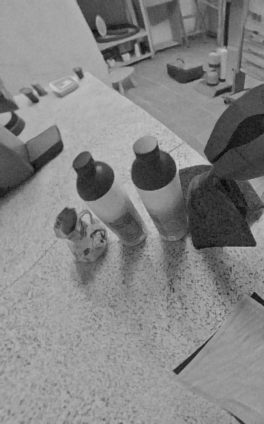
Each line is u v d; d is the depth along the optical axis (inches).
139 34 81.14
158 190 8.81
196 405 10.17
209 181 9.83
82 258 12.78
